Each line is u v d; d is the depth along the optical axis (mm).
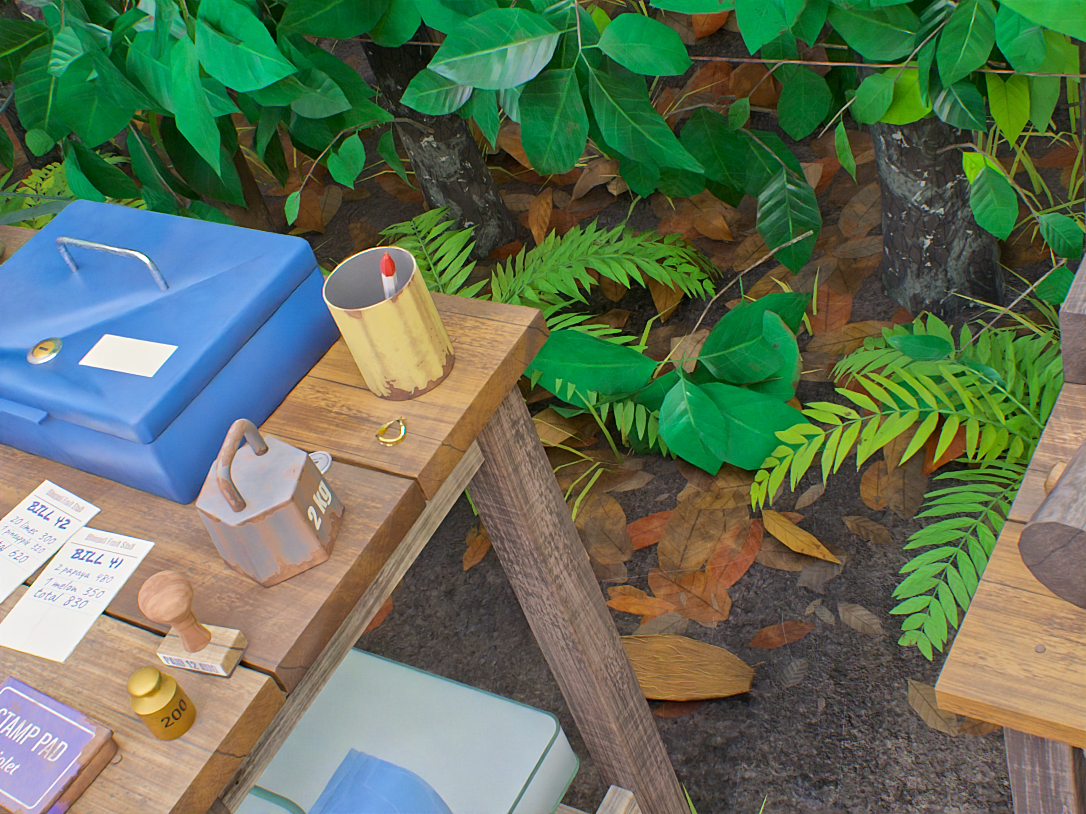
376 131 2877
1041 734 903
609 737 1342
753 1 1604
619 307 2282
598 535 1946
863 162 2368
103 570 981
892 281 2089
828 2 1637
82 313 1061
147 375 981
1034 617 942
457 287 2233
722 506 1921
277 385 1050
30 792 835
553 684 1794
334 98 1930
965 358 1729
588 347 1901
